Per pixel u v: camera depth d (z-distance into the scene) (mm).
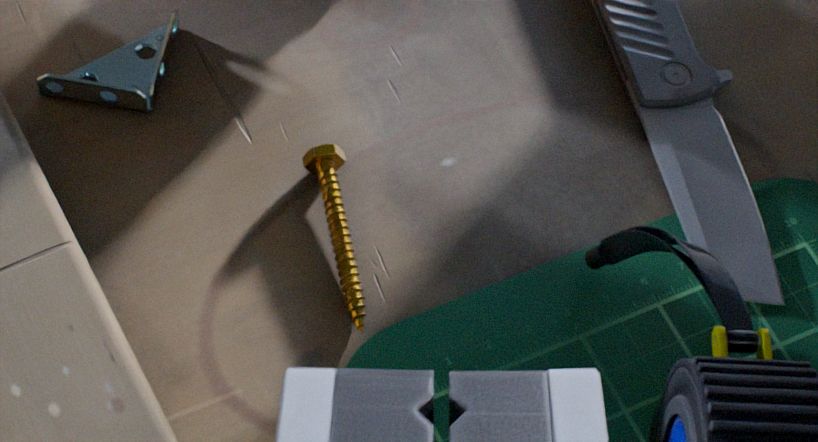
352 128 503
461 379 158
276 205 486
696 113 508
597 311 472
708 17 536
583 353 464
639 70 511
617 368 462
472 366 459
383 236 483
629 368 463
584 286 476
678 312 473
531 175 498
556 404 155
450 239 484
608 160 503
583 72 520
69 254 395
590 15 533
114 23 518
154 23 519
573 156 503
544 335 466
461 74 517
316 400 156
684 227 486
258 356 460
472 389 157
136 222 480
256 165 493
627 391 459
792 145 511
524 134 506
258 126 501
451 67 518
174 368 456
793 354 468
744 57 528
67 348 382
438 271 478
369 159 497
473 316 468
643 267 480
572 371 159
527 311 470
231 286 471
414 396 156
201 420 448
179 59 512
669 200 497
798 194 498
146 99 494
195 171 491
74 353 381
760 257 482
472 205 491
